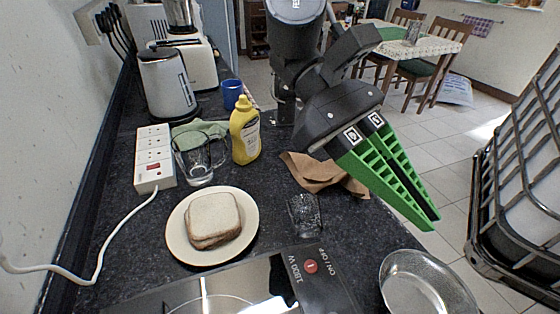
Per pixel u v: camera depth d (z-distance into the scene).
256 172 0.624
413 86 2.408
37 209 0.361
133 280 0.409
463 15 3.078
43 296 0.326
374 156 0.260
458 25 2.286
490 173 1.624
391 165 0.269
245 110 0.558
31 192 0.357
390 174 0.252
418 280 0.419
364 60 3.201
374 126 0.274
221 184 0.588
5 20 0.386
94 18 0.699
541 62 2.540
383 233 0.493
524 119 1.454
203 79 0.949
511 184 1.247
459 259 1.328
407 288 0.408
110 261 0.433
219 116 0.841
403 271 0.428
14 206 0.322
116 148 0.687
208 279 0.355
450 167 1.933
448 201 1.653
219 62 1.280
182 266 0.429
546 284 1.107
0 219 0.297
